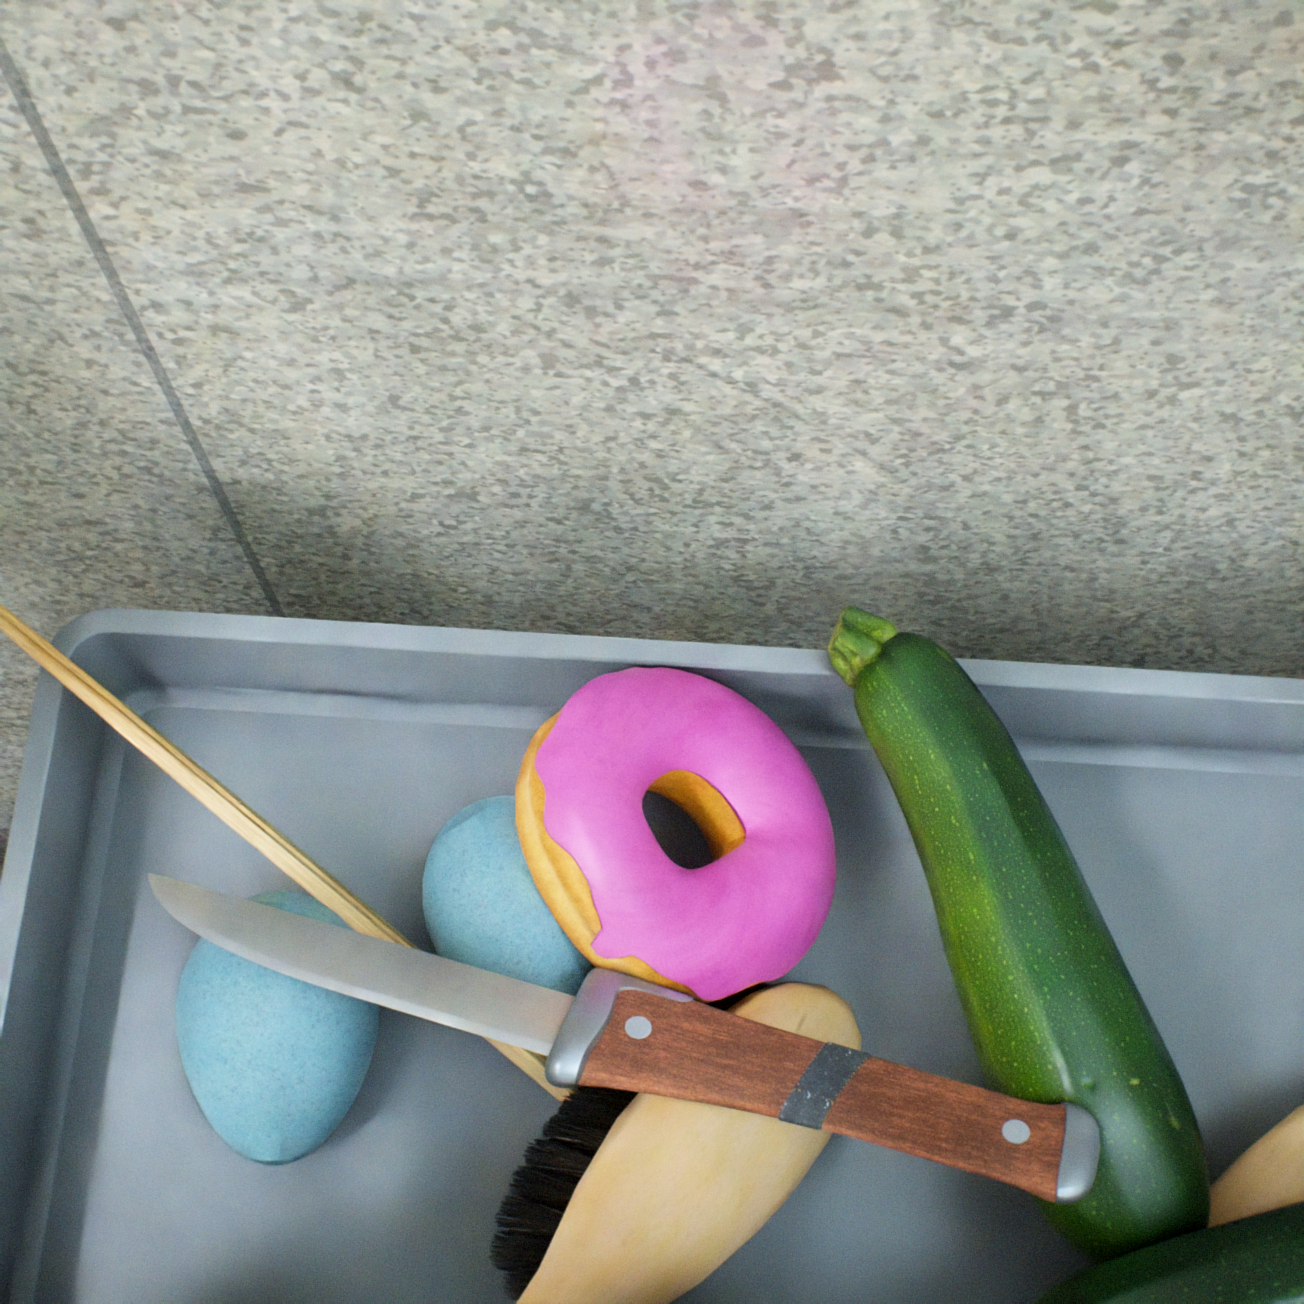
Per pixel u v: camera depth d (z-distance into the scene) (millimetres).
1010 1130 521
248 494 670
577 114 457
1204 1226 540
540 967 579
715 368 565
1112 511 635
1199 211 476
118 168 491
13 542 725
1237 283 505
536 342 559
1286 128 444
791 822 593
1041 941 546
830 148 463
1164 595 696
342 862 643
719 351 556
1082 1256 598
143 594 765
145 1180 609
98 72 455
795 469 623
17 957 583
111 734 657
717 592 722
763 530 668
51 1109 616
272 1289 598
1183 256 495
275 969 561
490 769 653
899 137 457
